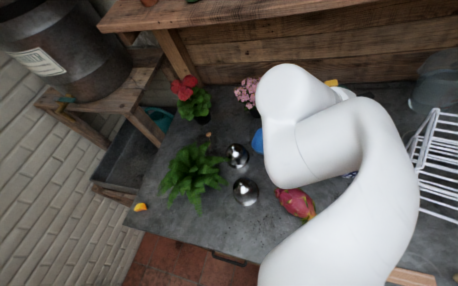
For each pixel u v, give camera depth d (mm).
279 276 156
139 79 897
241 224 691
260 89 290
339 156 229
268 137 280
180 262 1570
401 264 553
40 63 750
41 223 1104
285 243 170
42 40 702
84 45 765
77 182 1227
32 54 724
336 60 788
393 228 161
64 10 702
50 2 675
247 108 801
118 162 1304
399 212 163
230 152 756
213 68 964
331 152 231
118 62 874
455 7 605
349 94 370
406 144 688
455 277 472
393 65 758
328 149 231
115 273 1533
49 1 673
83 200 1267
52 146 1105
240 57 881
